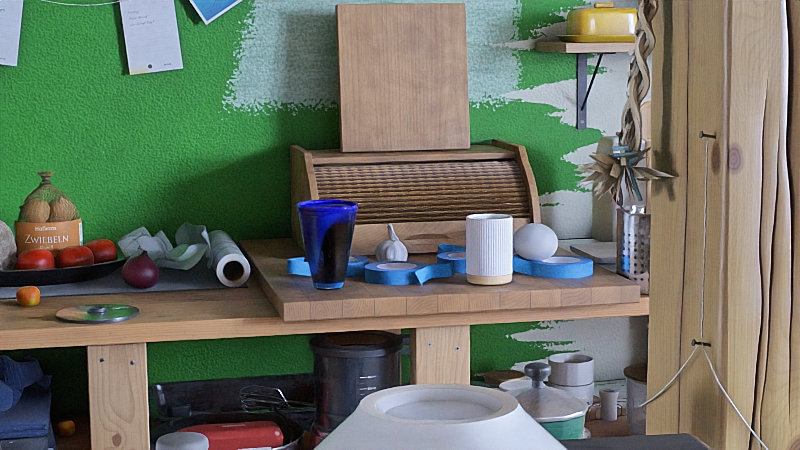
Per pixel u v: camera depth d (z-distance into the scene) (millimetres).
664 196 1488
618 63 3021
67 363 2870
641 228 2427
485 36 2956
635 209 2528
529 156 3008
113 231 2854
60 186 2822
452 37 2843
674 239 1466
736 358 1373
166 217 2872
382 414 365
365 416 366
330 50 2895
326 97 2906
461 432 355
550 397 1342
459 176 2744
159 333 2265
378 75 2815
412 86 2829
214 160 2877
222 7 2821
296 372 2968
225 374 2938
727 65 1334
